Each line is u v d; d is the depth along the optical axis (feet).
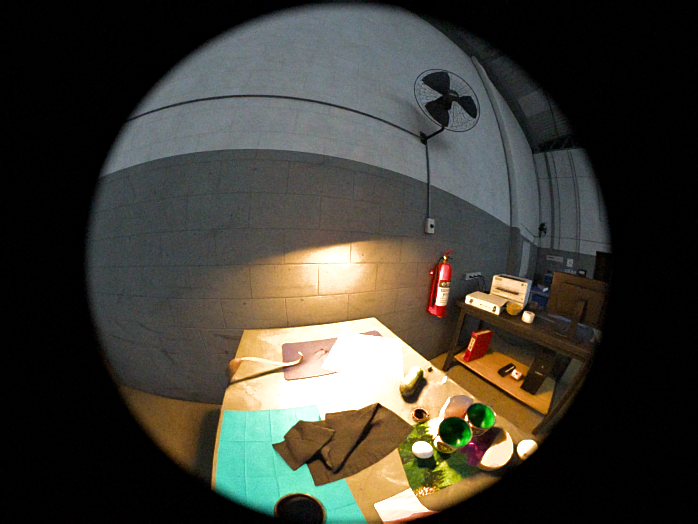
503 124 5.459
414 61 2.996
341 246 3.232
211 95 1.554
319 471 0.583
